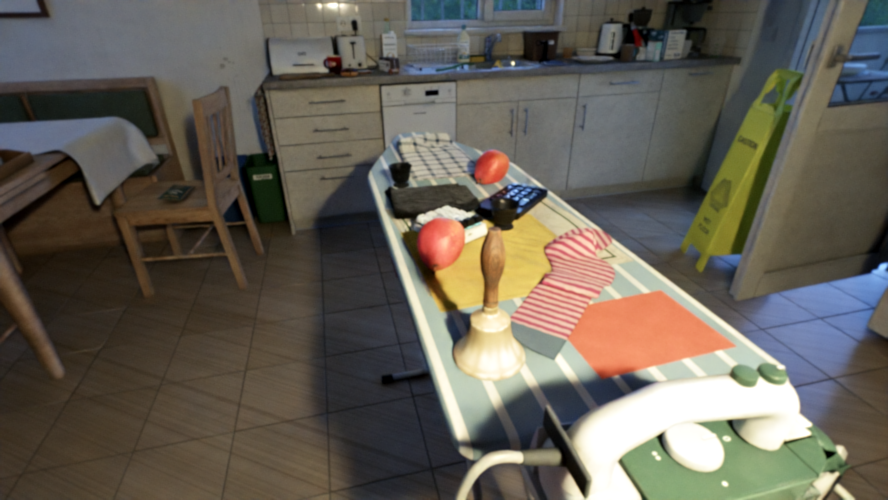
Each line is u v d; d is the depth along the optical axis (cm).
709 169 336.4
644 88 297.5
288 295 225.2
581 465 27.9
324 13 283.6
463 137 283.5
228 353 187.7
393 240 78.8
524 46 321.7
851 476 134.6
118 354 188.5
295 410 160.2
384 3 288.8
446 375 49.5
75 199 257.0
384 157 123.3
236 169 238.6
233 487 134.8
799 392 163.6
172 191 215.9
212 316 210.8
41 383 174.7
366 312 211.3
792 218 199.4
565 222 83.9
